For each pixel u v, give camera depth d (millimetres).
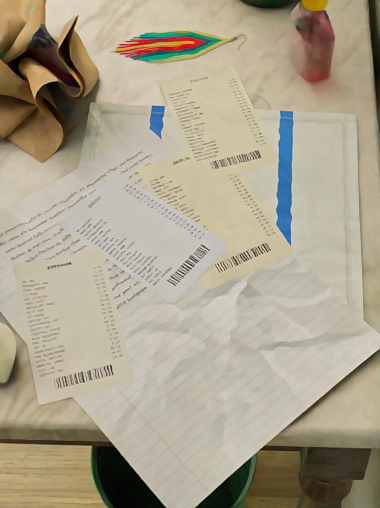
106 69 988
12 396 783
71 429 771
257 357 800
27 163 919
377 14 1074
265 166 914
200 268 848
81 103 962
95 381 789
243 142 930
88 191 898
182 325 817
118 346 806
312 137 933
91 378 790
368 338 808
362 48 1003
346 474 895
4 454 1564
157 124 944
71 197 893
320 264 851
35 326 817
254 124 942
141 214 882
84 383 788
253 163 916
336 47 1004
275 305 827
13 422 771
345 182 902
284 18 1028
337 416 772
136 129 941
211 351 803
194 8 1038
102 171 911
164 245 863
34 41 924
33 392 785
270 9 1036
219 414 772
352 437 767
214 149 924
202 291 836
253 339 809
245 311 825
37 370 795
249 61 993
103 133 938
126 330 815
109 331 814
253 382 788
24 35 922
